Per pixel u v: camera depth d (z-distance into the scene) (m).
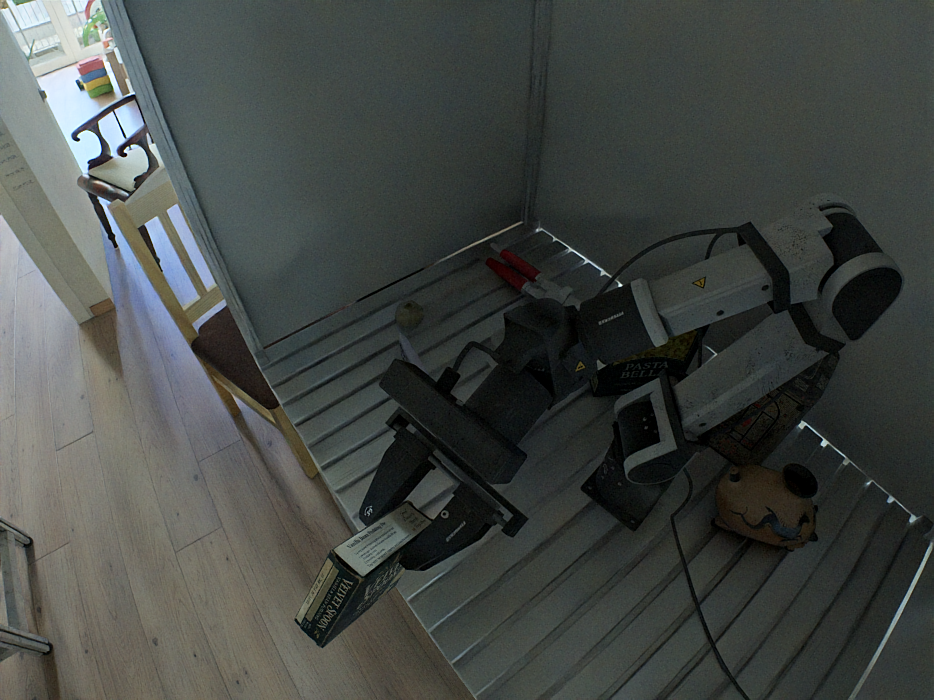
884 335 0.528
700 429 0.485
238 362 1.337
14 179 1.579
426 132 0.747
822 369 0.526
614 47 0.660
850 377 0.594
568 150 0.844
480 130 0.810
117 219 1.086
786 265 0.326
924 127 0.391
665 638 0.518
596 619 0.528
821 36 0.432
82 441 1.685
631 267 0.858
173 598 1.328
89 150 3.419
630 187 0.773
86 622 1.257
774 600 0.525
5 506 1.491
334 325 0.840
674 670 0.484
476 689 0.482
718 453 0.663
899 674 0.403
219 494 1.561
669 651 0.499
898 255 0.474
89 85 4.210
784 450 0.675
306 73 0.576
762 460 0.614
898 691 0.384
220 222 0.629
